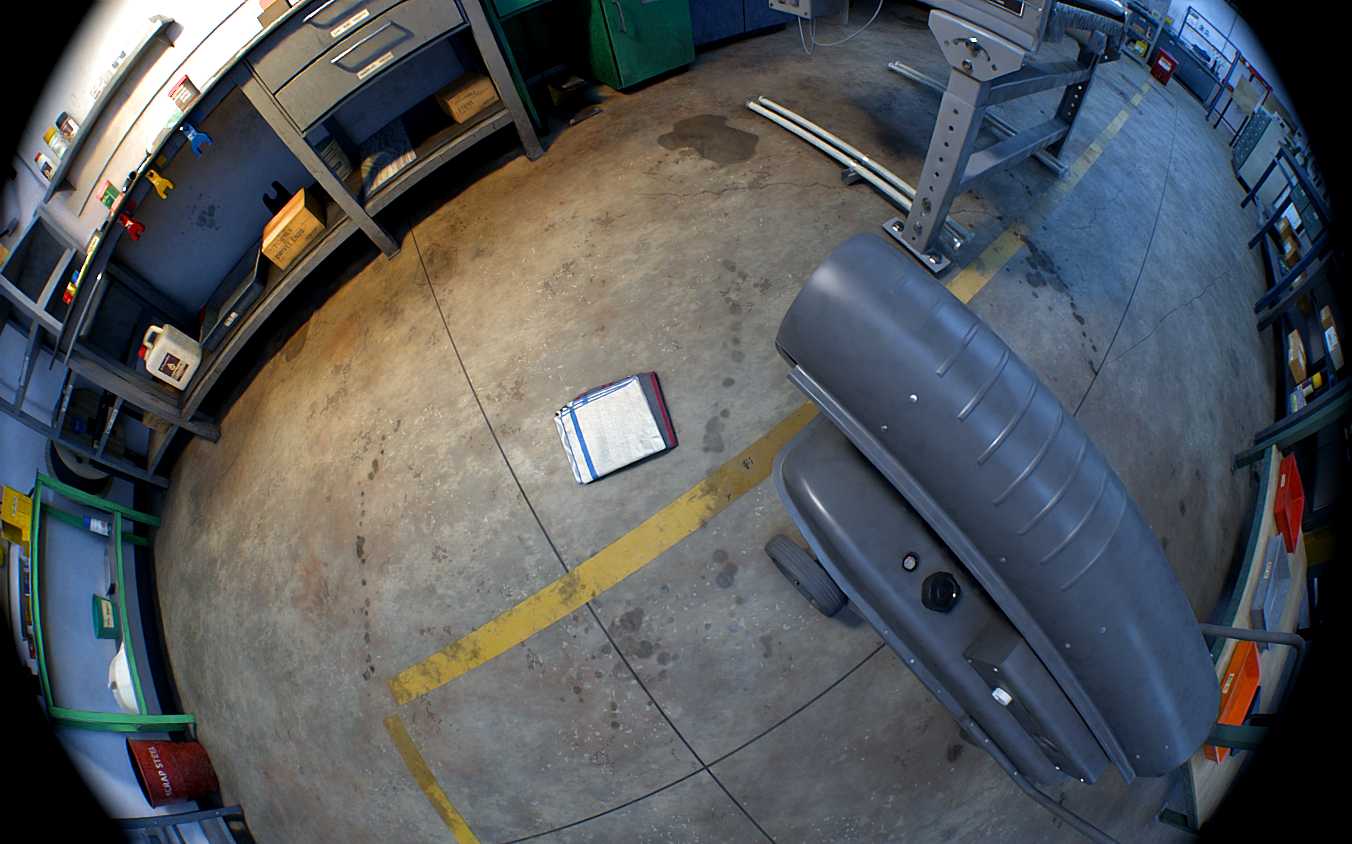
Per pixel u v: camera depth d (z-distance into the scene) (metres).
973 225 0.960
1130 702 0.185
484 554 0.820
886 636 0.513
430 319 1.089
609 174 1.201
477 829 0.564
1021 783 0.328
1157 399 0.668
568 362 0.962
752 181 1.107
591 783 0.609
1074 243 0.894
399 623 0.779
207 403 1.223
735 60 1.433
